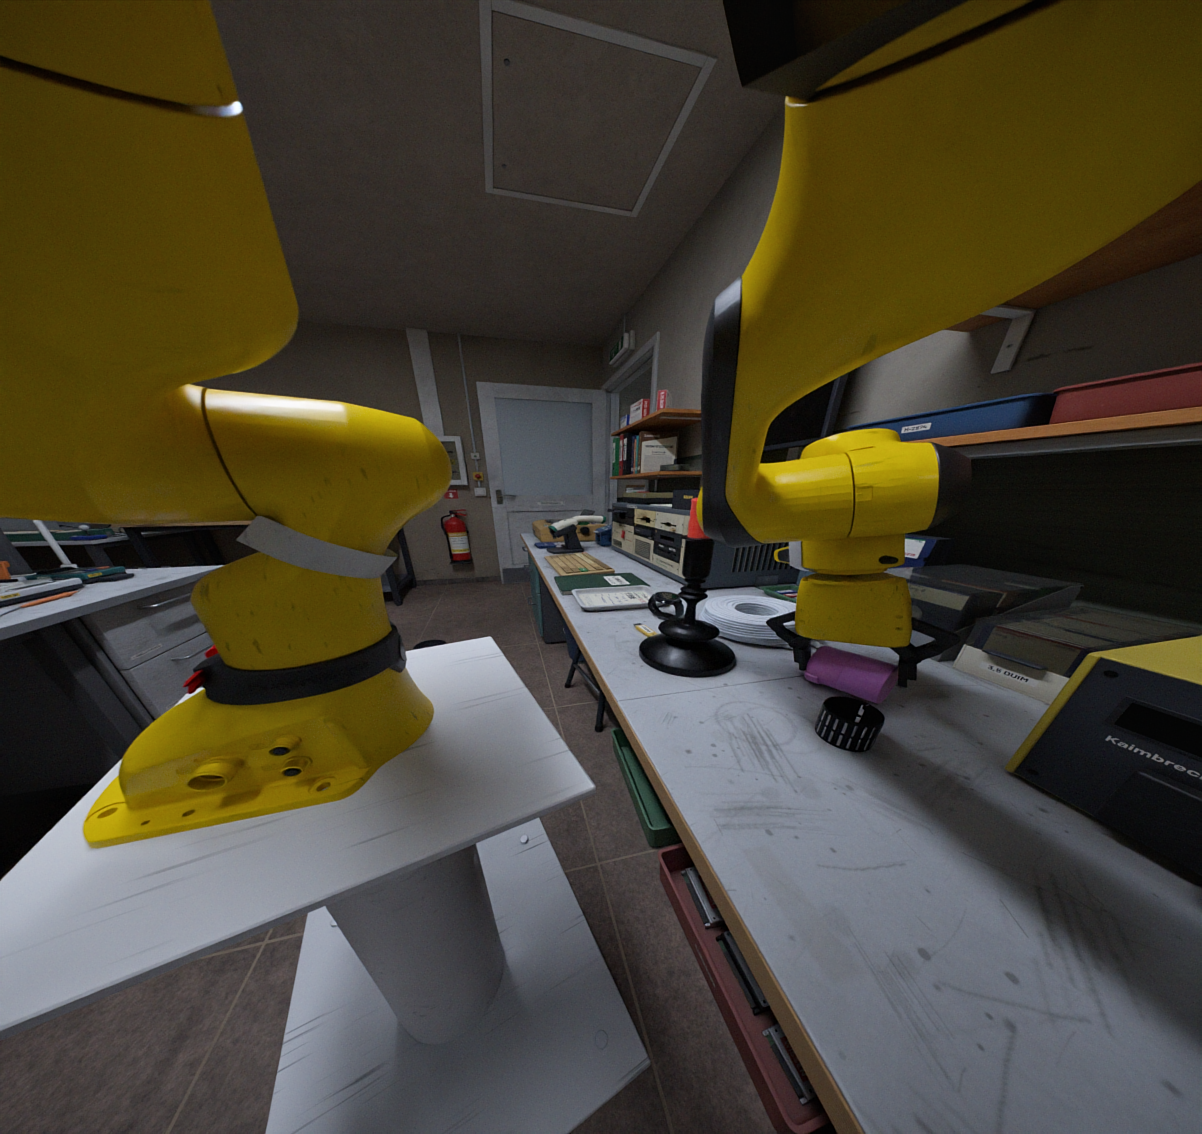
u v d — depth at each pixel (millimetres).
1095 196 89
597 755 1079
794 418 934
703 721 372
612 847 801
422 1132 441
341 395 2370
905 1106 140
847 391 883
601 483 2890
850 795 281
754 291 139
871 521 260
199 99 92
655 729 360
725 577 849
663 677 460
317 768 276
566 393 2551
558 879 727
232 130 102
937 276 109
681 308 1546
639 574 1019
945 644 346
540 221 1377
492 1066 492
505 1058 499
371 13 775
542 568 1103
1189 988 172
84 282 105
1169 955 184
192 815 245
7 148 81
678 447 1708
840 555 345
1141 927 196
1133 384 361
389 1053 504
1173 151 81
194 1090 479
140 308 115
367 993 564
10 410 138
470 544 2977
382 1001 555
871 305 122
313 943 626
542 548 1476
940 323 126
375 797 266
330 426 217
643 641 538
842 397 897
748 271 144
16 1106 467
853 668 398
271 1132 442
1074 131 78
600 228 1416
